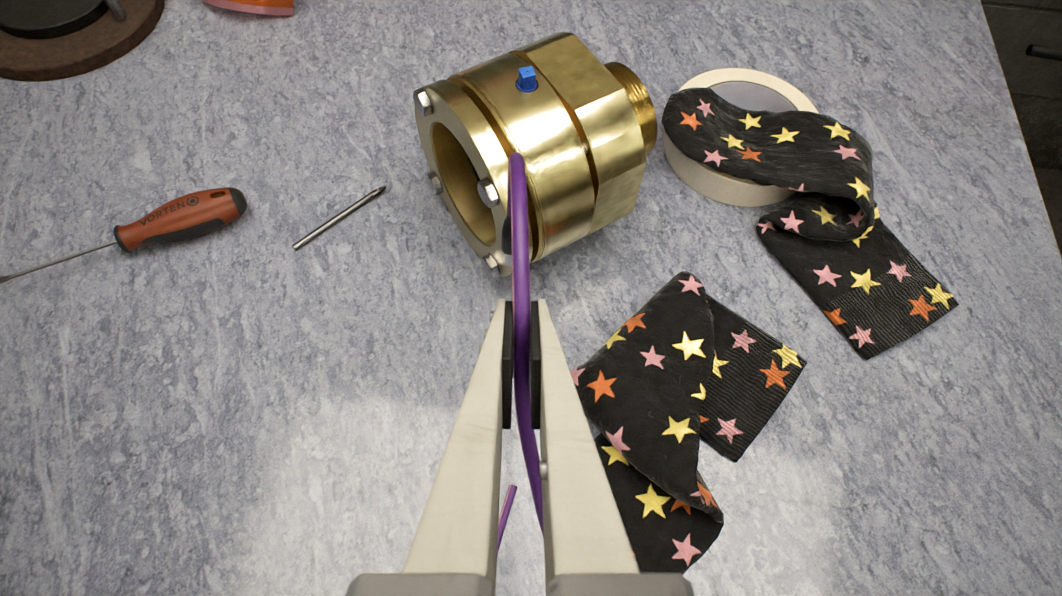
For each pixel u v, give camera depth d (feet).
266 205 1.458
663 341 1.260
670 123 1.467
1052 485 1.213
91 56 1.607
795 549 1.146
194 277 1.366
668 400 1.178
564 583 0.258
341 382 1.266
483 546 0.295
